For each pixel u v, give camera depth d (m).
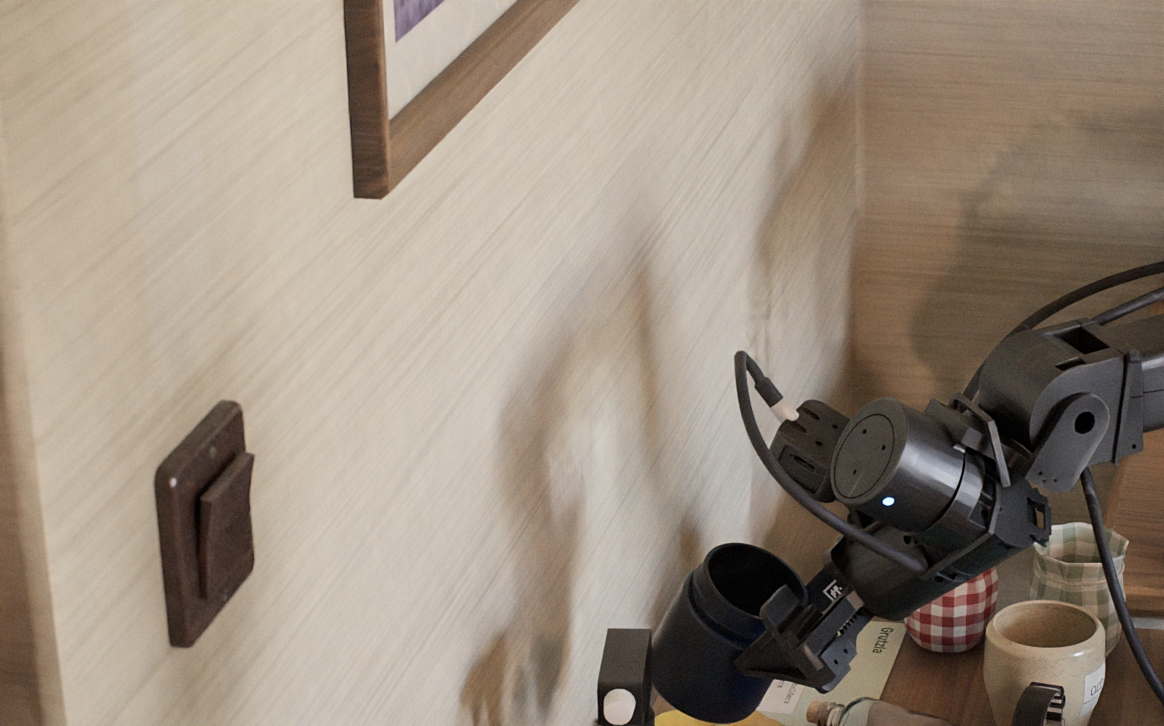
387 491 1.488
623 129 1.914
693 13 2.090
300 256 1.340
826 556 1.665
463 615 1.635
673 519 2.140
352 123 1.391
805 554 2.694
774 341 2.473
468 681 1.653
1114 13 2.701
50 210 1.075
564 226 1.787
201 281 1.225
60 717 1.120
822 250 2.669
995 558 1.612
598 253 1.873
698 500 2.220
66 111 1.082
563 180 1.777
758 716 1.935
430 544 1.566
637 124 1.950
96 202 1.115
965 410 1.677
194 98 1.203
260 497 1.311
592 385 1.881
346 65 1.382
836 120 2.696
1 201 1.042
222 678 1.279
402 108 1.452
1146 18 2.695
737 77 2.253
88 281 1.113
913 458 1.563
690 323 2.150
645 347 2.017
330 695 1.422
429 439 1.551
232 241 1.256
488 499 1.668
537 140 1.715
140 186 1.155
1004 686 1.910
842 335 2.808
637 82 1.942
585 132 1.820
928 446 1.570
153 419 1.185
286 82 1.306
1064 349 1.604
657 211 2.023
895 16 2.756
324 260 1.372
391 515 1.497
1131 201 2.764
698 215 2.151
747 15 2.274
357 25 1.372
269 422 1.316
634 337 1.983
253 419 1.296
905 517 1.581
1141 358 1.591
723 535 2.321
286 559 1.349
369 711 1.483
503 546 1.705
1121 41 2.709
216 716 1.275
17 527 1.088
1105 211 2.775
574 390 1.838
